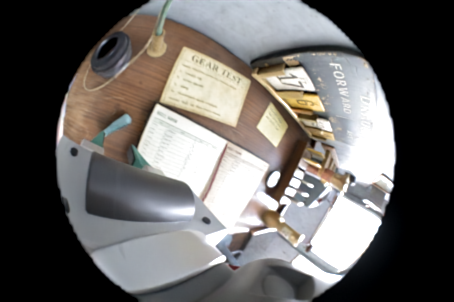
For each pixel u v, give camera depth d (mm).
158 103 175
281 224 386
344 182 355
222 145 253
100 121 133
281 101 264
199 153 230
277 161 370
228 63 209
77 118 101
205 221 72
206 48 180
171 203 54
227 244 1960
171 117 187
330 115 220
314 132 326
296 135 386
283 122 331
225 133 255
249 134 285
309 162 377
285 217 1513
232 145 264
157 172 97
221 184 278
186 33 151
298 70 147
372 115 104
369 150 216
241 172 295
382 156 159
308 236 1166
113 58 81
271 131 316
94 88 107
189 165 227
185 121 200
